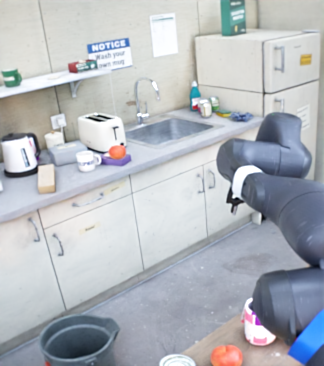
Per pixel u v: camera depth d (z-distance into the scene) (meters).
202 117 3.096
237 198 1.208
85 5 2.600
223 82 3.173
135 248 2.644
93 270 2.485
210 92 3.294
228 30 3.085
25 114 2.582
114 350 2.345
